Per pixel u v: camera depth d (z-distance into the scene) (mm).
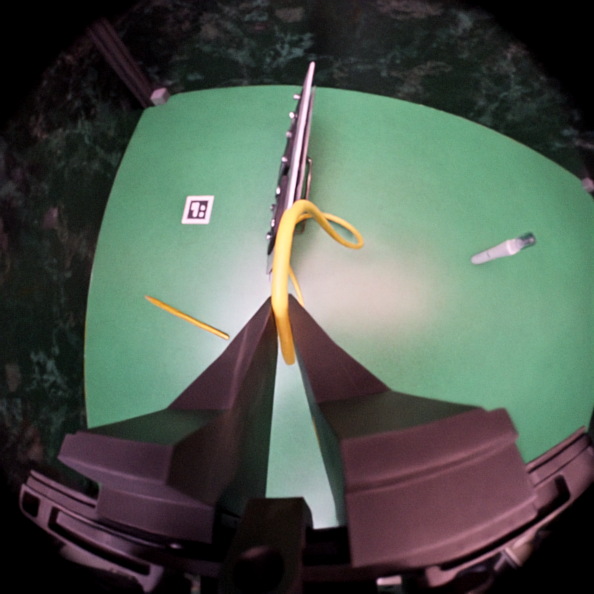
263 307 92
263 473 68
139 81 311
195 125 379
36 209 223
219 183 367
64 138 231
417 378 336
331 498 328
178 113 384
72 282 324
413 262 347
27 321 232
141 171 378
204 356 351
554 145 298
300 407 341
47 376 267
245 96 379
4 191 158
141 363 354
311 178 361
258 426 68
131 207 373
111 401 353
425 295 343
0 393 170
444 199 351
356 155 361
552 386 319
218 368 63
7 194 165
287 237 92
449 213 349
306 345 68
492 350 332
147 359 354
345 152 362
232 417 51
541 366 324
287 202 219
